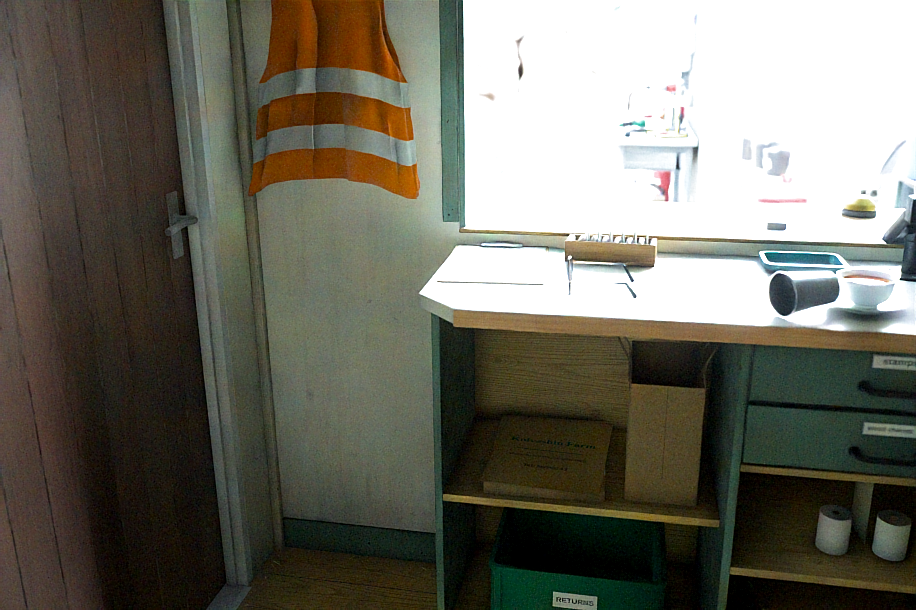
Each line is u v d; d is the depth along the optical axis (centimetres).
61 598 160.8
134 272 179.1
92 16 161.1
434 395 178.5
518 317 158.6
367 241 214.0
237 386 216.7
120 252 173.8
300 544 244.9
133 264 178.6
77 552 164.9
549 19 1545.6
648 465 178.5
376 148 197.5
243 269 216.7
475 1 1831.5
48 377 154.0
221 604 221.6
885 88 746.9
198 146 193.7
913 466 151.3
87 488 167.0
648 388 173.4
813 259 188.7
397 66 195.8
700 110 460.1
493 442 208.1
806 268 179.1
